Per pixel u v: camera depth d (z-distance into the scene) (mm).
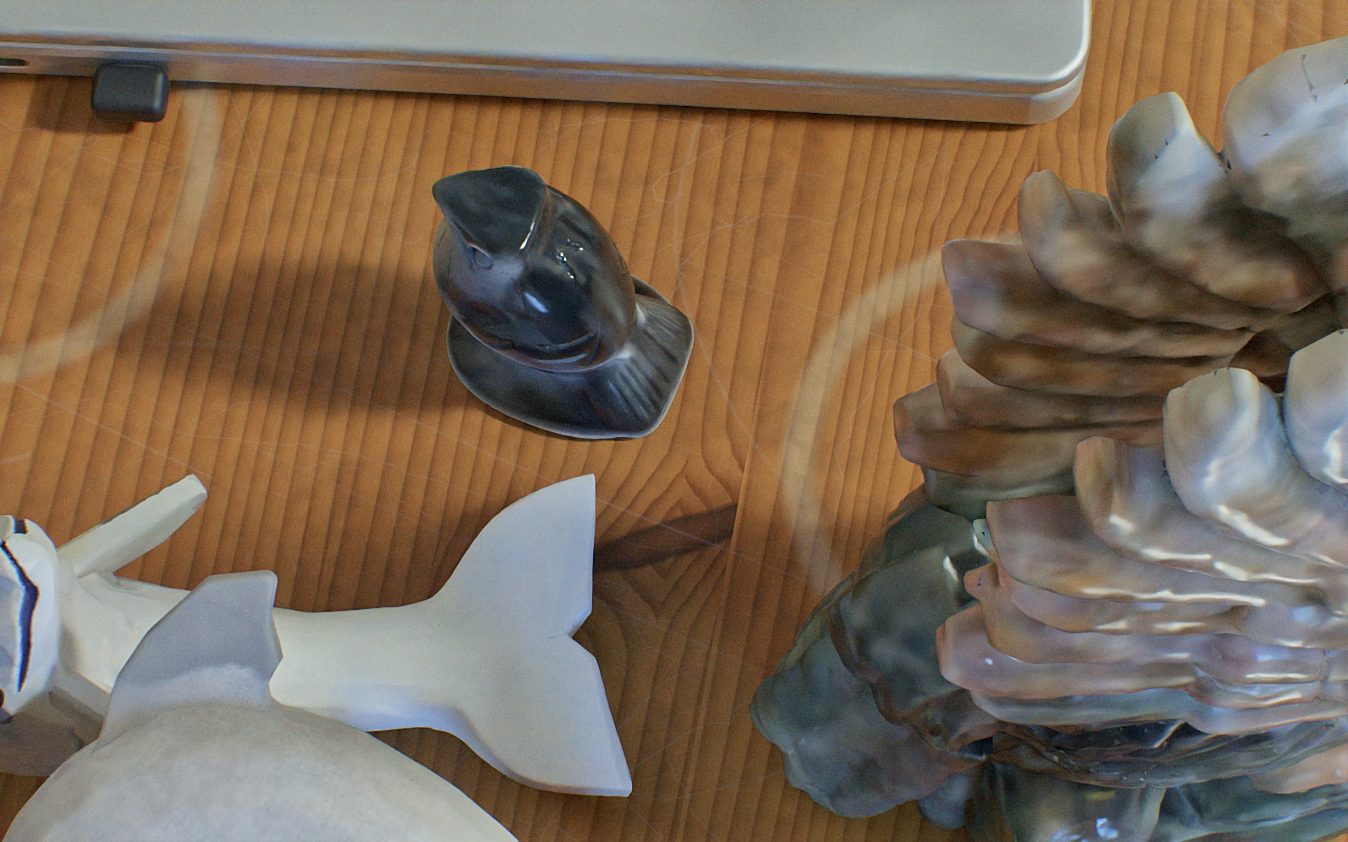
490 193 517
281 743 476
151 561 552
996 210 569
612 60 560
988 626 436
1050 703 458
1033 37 559
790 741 523
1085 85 577
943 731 484
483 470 556
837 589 521
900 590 477
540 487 555
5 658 482
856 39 560
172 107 578
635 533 552
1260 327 429
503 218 516
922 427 452
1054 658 436
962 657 443
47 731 502
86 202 573
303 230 570
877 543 489
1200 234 399
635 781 539
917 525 481
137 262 569
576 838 536
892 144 574
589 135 575
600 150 574
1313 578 414
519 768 526
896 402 458
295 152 575
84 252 570
